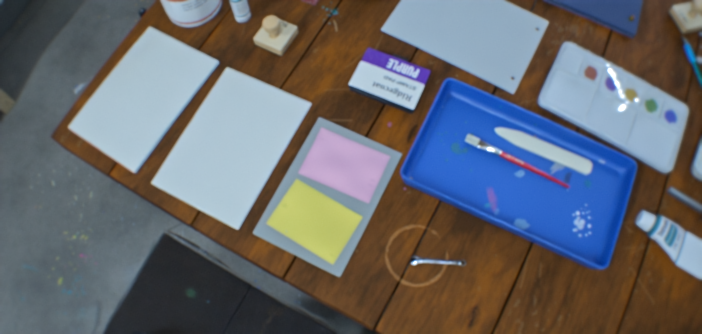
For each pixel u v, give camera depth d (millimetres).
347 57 786
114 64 799
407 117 745
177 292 692
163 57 791
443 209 693
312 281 664
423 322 640
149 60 790
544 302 642
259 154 731
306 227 687
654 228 643
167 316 680
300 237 681
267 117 752
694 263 647
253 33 809
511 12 807
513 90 754
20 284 1459
